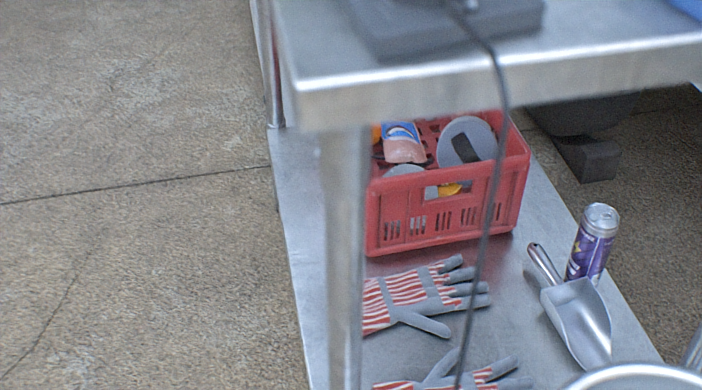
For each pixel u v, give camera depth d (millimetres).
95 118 1849
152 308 1370
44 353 1289
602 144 1639
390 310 1038
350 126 457
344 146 496
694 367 871
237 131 1810
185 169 1692
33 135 1791
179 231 1531
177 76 2007
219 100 1917
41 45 2135
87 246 1495
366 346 1016
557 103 1667
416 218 1114
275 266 1455
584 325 1041
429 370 986
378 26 452
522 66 458
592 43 468
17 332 1324
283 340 1314
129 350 1295
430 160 1285
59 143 1766
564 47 463
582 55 464
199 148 1755
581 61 467
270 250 1490
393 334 1033
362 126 460
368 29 450
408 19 459
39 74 2010
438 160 1196
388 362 996
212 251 1487
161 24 2240
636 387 544
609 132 1817
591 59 468
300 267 1132
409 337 1029
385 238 1166
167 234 1524
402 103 454
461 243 1175
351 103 445
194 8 2325
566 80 474
